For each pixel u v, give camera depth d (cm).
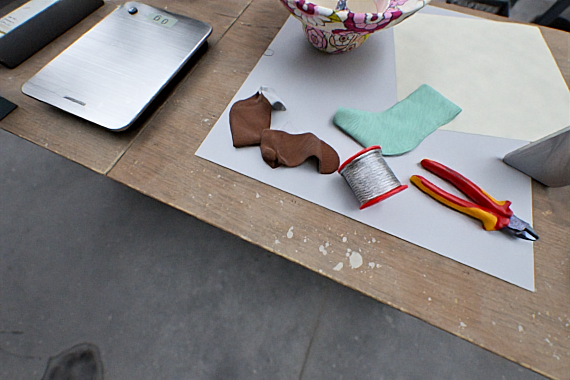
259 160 26.5
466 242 22.8
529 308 20.6
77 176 122.4
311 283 101.9
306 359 90.6
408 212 24.1
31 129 28.1
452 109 28.4
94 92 26.8
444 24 37.4
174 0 39.7
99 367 88.7
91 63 28.9
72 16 35.7
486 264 22.0
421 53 34.4
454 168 26.3
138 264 104.4
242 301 98.7
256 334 93.7
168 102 30.2
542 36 36.8
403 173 26.0
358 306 98.4
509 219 21.9
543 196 25.2
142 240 108.9
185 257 105.9
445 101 28.7
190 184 25.3
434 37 36.0
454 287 21.3
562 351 19.3
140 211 114.8
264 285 101.4
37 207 115.0
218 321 95.5
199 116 29.2
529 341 19.6
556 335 19.8
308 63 33.3
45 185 120.0
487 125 28.9
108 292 99.5
